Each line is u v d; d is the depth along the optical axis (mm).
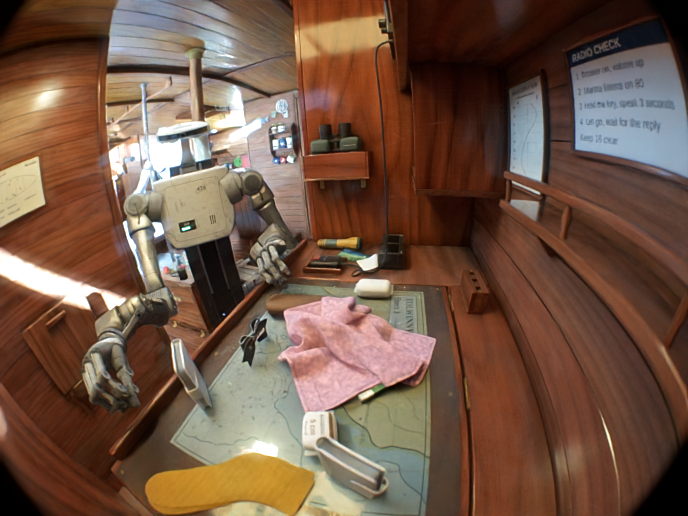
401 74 500
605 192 164
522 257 412
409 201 833
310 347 419
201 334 1692
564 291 256
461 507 151
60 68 335
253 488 197
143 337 997
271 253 570
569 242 165
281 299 549
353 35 638
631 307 72
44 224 476
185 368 277
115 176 4012
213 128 4171
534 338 325
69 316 562
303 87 758
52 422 312
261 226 3594
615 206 148
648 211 94
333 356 422
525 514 102
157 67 1141
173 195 757
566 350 224
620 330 126
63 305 540
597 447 89
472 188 511
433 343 429
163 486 162
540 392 261
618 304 85
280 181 3228
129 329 338
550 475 135
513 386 302
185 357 308
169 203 761
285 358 381
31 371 311
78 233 656
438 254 798
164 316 560
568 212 161
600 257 130
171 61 1146
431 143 498
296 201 3287
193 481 186
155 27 657
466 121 455
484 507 139
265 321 487
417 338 448
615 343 129
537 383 278
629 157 109
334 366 403
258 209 967
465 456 219
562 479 112
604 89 115
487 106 425
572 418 160
